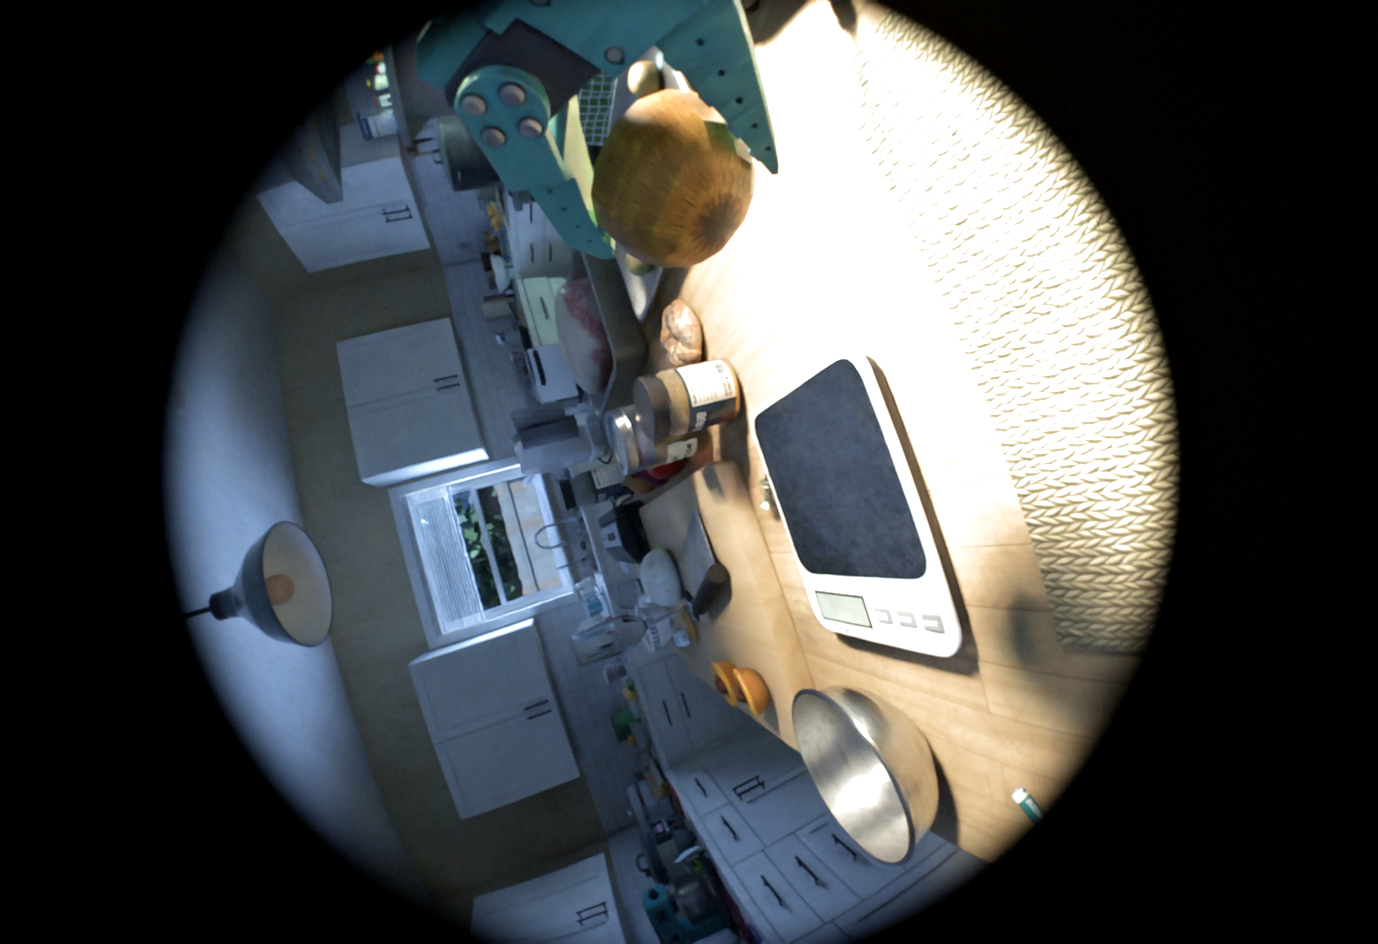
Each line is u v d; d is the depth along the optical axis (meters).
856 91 0.234
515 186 0.117
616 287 0.727
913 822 0.270
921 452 0.280
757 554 0.514
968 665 0.281
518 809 2.779
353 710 2.639
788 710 0.507
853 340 0.309
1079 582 0.195
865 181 0.257
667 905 1.681
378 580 2.840
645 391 0.448
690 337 0.521
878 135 0.233
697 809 2.049
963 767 0.300
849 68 0.231
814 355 0.353
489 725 2.573
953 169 0.200
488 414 3.235
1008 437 0.217
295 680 2.143
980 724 0.279
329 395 2.966
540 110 0.094
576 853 2.777
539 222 2.434
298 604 0.874
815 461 0.353
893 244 0.254
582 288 0.748
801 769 2.112
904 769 0.289
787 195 0.326
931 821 0.288
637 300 0.665
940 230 0.219
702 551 0.620
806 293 0.341
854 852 1.422
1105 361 0.162
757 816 1.865
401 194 2.203
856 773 0.400
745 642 0.582
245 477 2.217
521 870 2.691
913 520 0.273
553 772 2.607
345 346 2.750
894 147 0.226
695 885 1.743
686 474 0.720
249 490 2.229
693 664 0.894
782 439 0.389
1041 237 0.172
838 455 0.325
